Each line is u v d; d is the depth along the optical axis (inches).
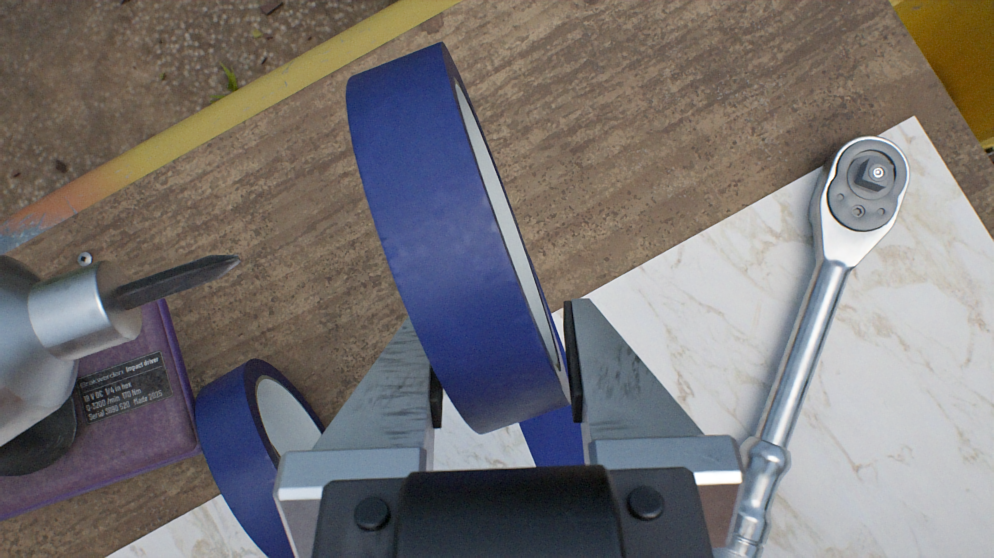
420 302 7.05
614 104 17.67
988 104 44.84
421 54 7.91
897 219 17.01
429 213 6.96
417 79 7.50
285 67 23.50
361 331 17.57
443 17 18.11
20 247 18.26
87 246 18.16
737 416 16.85
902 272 16.90
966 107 46.83
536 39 17.92
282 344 17.66
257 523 13.54
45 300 8.37
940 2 43.40
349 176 17.91
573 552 4.73
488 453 17.11
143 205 18.16
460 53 18.01
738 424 16.83
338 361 17.54
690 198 17.37
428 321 7.10
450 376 7.38
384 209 7.01
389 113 7.33
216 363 17.71
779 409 15.98
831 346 16.85
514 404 7.85
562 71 17.82
